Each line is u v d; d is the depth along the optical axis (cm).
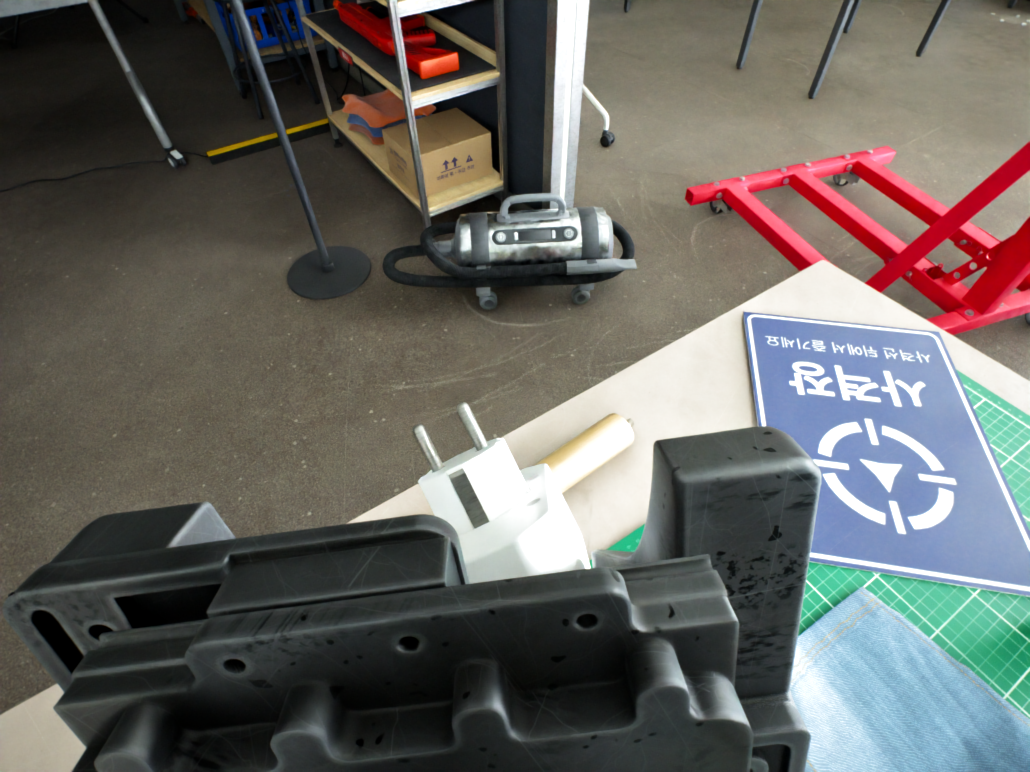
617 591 5.8
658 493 8.5
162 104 273.0
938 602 41.9
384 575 6.6
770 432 8.0
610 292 174.8
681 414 54.3
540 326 165.4
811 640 39.9
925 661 39.0
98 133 253.9
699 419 53.9
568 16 142.5
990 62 286.4
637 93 270.4
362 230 199.6
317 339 163.7
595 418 54.2
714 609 6.2
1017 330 160.4
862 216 176.5
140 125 258.4
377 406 146.8
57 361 159.9
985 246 165.4
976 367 57.5
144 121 261.0
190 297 177.3
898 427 52.1
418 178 173.2
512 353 158.4
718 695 6.2
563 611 5.9
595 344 160.1
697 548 8.0
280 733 5.8
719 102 262.1
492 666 6.2
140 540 7.8
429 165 180.4
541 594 5.9
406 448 137.9
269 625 6.0
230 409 147.1
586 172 222.8
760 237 192.1
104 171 231.0
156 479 133.5
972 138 234.6
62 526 126.0
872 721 36.7
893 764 35.2
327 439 140.2
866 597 42.0
